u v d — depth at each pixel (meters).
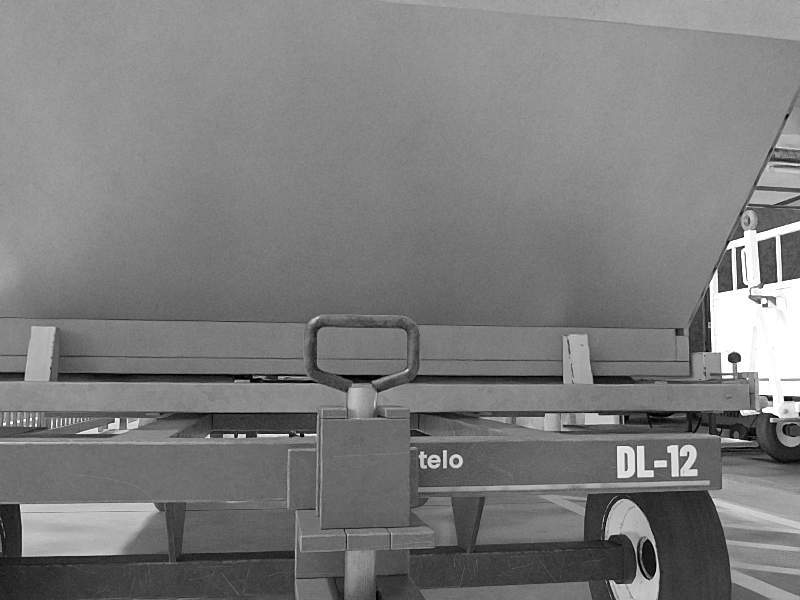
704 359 1.545
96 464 0.819
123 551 2.286
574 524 2.758
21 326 1.354
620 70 1.174
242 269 1.342
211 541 2.443
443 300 1.441
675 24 1.140
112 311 1.370
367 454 0.744
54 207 1.219
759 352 4.509
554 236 1.371
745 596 1.830
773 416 4.743
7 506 1.294
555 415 4.909
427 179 1.264
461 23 1.099
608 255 1.414
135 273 1.322
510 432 1.000
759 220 5.666
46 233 1.249
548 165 1.272
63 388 1.253
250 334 1.419
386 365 1.455
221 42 1.078
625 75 1.181
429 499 3.324
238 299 1.385
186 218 1.261
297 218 1.286
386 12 1.077
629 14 1.129
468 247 1.366
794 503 3.194
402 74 1.140
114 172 1.191
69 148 1.156
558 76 1.170
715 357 1.549
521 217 1.336
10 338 1.349
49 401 1.247
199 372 1.398
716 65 1.186
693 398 1.435
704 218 1.382
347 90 1.147
